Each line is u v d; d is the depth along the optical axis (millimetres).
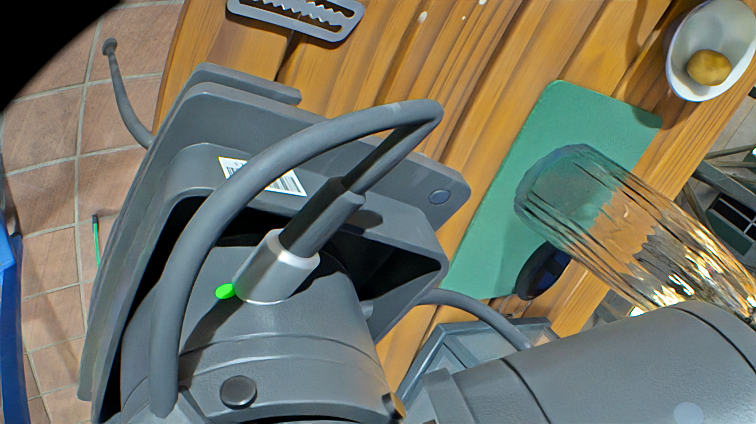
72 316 848
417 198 111
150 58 520
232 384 74
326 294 97
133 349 83
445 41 198
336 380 85
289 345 83
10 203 544
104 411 116
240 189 50
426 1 174
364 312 126
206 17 122
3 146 444
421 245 103
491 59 228
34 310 758
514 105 264
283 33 151
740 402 66
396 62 203
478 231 349
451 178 108
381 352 414
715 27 253
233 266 88
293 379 80
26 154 496
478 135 273
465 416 69
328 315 94
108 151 625
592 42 240
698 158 423
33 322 776
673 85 277
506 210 346
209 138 75
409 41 191
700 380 68
